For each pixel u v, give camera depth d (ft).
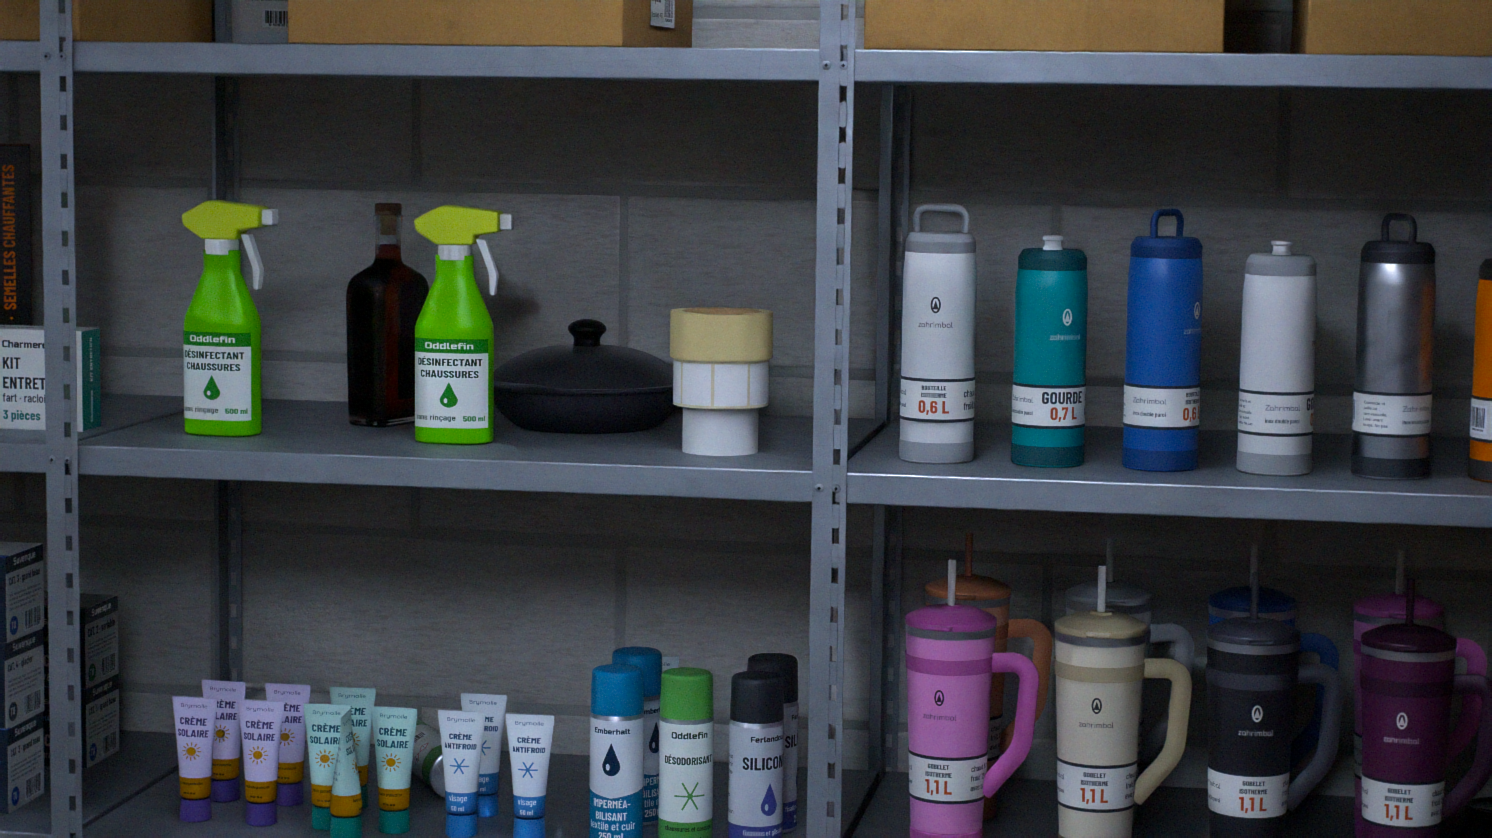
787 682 10.063
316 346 11.344
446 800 10.019
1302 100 10.580
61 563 9.853
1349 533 10.724
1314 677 9.555
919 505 9.330
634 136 11.030
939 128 10.822
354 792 9.939
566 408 10.211
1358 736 10.105
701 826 9.834
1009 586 10.345
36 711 10.459
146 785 10.726
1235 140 10.640
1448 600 10.690
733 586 11.159
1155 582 10.870
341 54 9.499
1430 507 9.046
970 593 10.193
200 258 11.389
